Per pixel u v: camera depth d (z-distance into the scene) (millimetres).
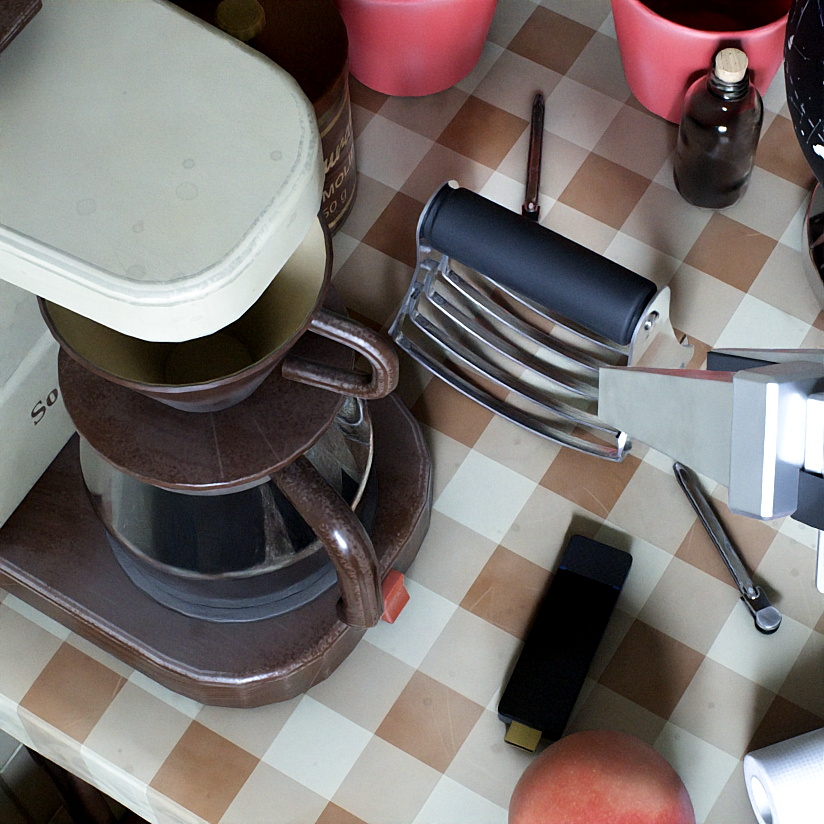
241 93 644
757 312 952
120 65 651
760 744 848
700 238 973
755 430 406
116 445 736
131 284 611
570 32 1037
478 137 1006
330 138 910
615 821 753
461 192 864
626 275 838
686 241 972
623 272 839
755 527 898
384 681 867
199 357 769
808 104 805
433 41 964
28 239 620
